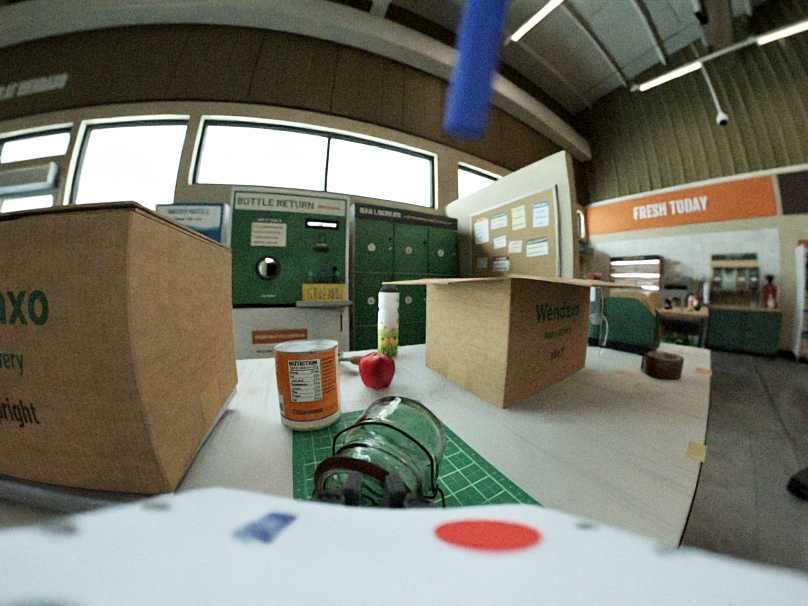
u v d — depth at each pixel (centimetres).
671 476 14.7
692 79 216.2
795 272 127.8
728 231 228.5
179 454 14.3
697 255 285.8
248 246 151.4
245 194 147.7
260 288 156.6
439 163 308.8
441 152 309.7
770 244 163.1
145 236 12.5
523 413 34.4
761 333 164.6
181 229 18.1
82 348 9.1
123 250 10.5
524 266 194.9
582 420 29.9
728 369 165.6
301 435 28.3
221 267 29.7
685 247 306.1
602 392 37.7
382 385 44.2
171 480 12.1
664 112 292.1
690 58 202.2
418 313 251.8
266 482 19.4
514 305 35.9
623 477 17.2
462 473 22.2
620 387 38.4
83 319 9.2
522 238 195.5
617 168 419.9
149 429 11.4
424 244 251.6
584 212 504.6
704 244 271.8
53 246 7.7
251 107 200.8
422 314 254.1
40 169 87.4
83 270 9.1
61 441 7.4
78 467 7.9
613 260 424.2
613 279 425.3
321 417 30.2
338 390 33.9
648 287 357.1
